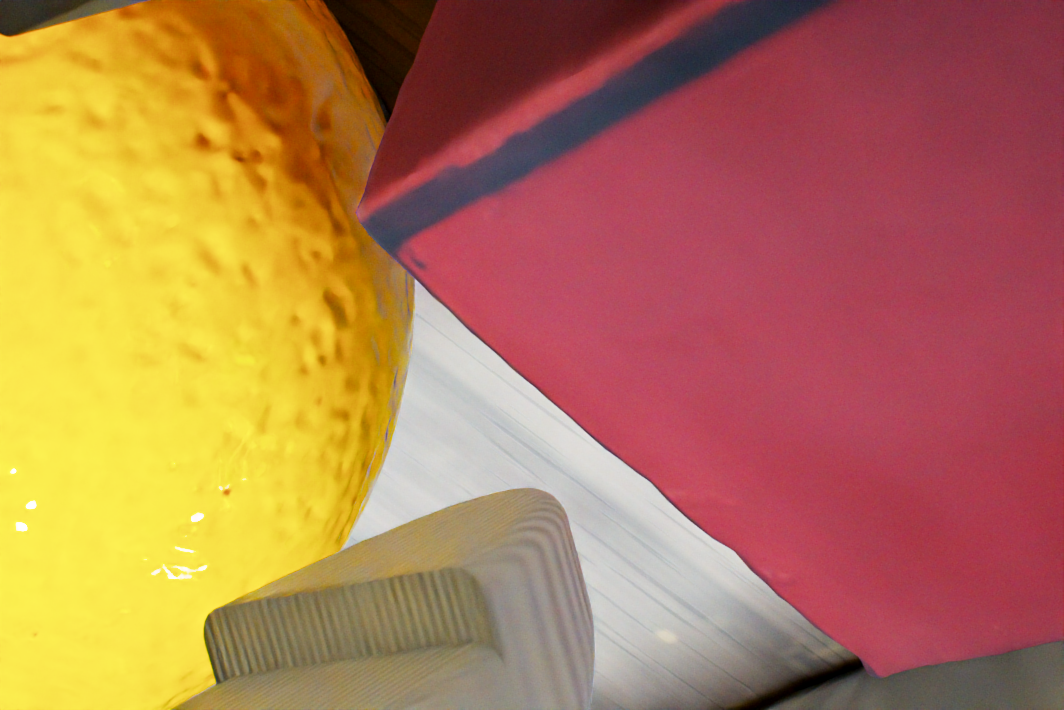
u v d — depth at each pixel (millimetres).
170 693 159
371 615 63
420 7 191
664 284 124
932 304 118
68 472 142
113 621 148
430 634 62
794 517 137
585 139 117
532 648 62
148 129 144
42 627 147
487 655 60
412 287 167
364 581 63
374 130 163
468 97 124
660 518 241
